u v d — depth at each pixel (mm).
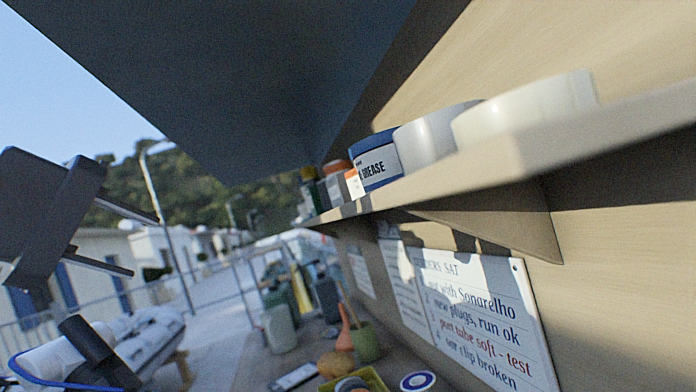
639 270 276
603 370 344
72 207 290
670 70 218
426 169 190
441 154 292
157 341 3209
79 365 570
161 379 4322
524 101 182
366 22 614
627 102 134
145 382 2928
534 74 315
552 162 125
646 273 272
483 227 331
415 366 928
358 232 1022
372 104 727
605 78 256
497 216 335
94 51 474
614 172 271
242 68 642
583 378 374
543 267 382
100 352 563
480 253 500
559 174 323
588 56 263
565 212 330
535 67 312
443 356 782
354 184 634
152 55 520
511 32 325
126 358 2689
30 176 273
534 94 180
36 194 275
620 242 285
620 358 320
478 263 497
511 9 317
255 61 631
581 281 337
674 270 251
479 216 331
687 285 246
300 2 503
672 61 215
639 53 231
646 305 280
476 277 515
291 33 576
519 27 315
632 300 290
